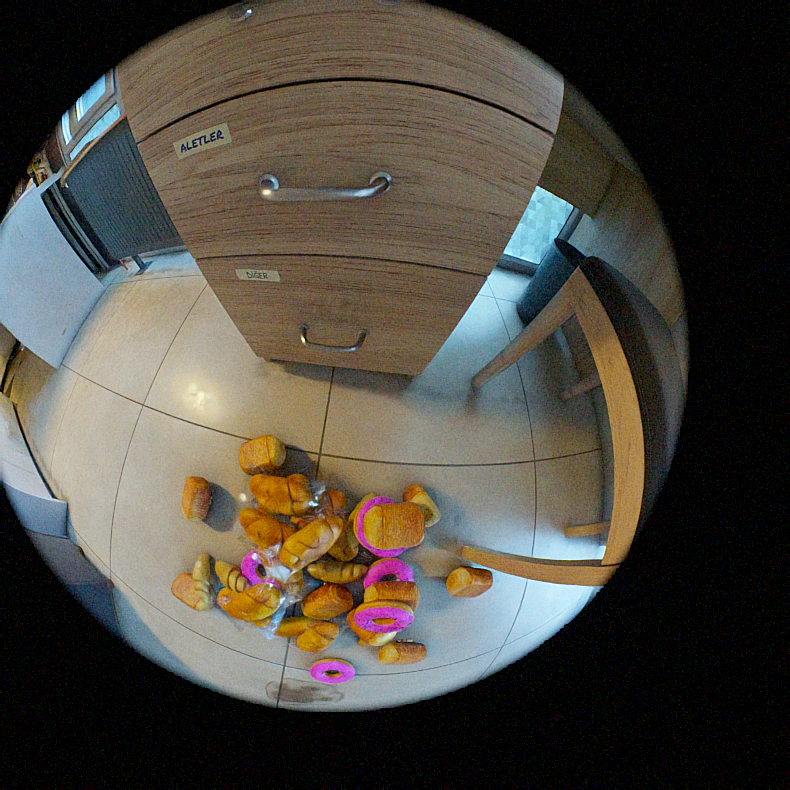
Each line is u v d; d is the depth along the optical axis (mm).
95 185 413
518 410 467
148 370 582
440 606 243
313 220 201
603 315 142
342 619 250
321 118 114
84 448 422
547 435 417
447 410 488
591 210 333
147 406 516
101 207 518
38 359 657
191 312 705
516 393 492
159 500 379
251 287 303
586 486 304
